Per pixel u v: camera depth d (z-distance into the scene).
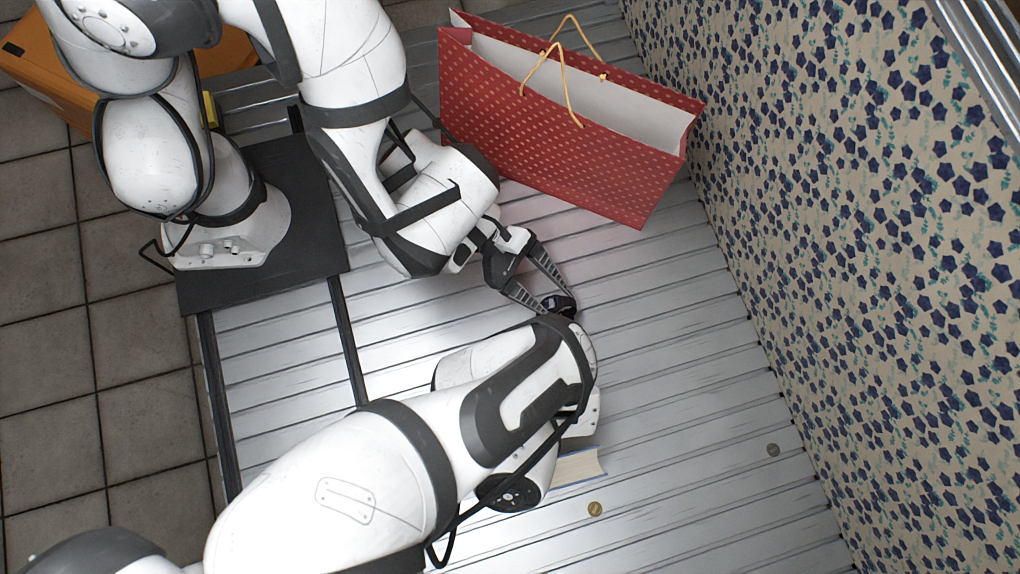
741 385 1.079
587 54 1.265
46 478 1.776
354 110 0.595
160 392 1.853
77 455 1.796
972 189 0.596
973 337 0.644
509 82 0.906
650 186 0.983
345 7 0.536
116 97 0.662
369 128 0.619
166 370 1.872
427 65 1.256
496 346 0.641
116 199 2.026
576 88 0.993
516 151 1.082
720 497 1.025
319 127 0.617
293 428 1.050
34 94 1.639
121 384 1.857
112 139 0.731
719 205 1.111
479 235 0.876
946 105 0.598
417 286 1.115
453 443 0.455
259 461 1.021
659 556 0.996
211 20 0.504
